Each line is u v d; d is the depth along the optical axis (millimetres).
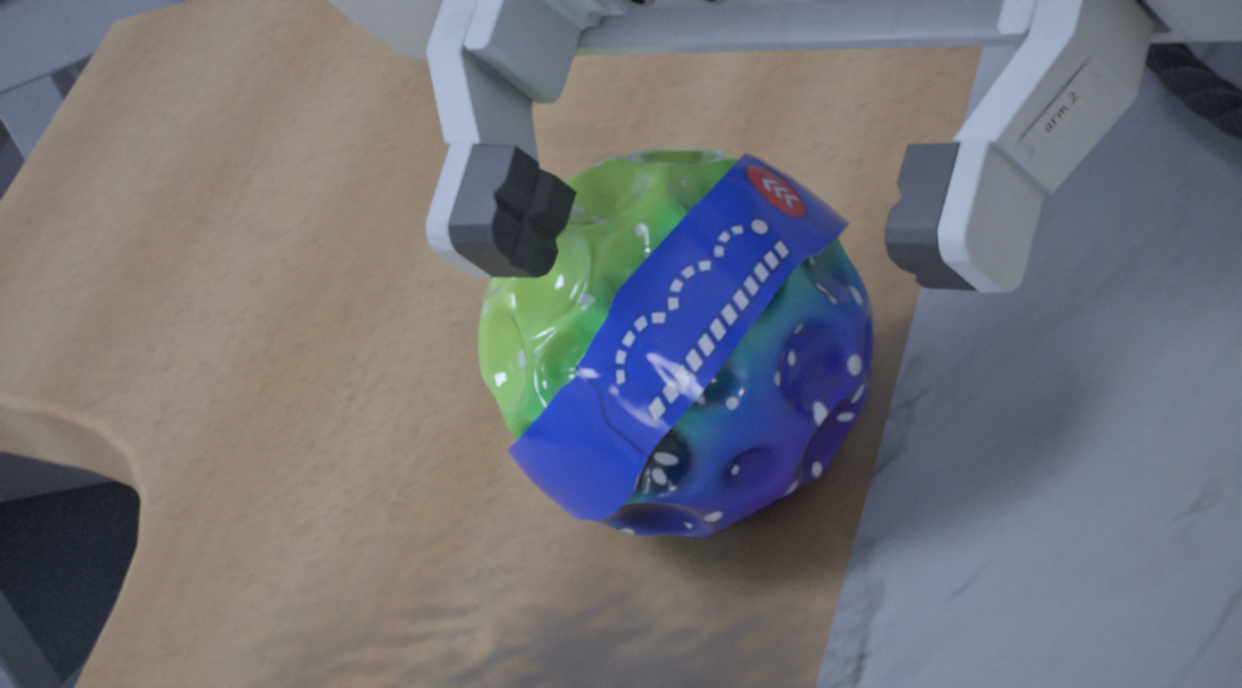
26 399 728
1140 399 556
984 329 592
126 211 784
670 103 714
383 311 692
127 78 849
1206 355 558
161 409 698
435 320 680
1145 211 601
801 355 548
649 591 572
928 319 602
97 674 624
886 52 692
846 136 671
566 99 736
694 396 533
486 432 636
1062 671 507
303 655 600
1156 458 541
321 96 790
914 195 475
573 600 579
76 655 2554
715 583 566
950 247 469
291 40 824
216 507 656
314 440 661
